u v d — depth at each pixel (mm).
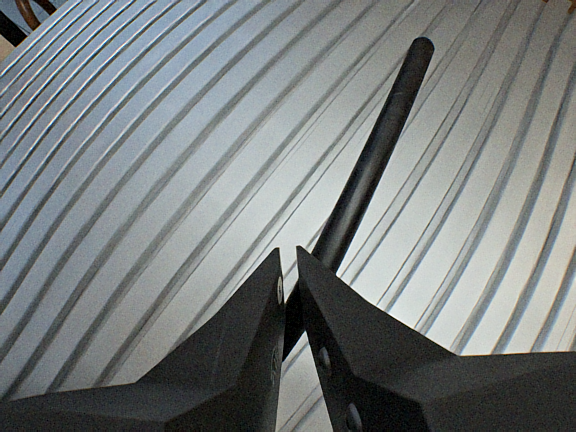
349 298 65
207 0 341
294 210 254
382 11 311
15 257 255
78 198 279
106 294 242
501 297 223
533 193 254
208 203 259
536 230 235
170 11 331
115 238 259
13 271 252
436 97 276
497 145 259
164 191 264
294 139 284
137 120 291
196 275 243
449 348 216
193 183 264
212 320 61
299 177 260
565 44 293
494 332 216
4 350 235
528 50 291
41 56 334
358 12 312
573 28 300
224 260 245
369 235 244
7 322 237
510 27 302
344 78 298
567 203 240
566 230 233
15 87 322
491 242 236
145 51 319
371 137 107
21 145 293
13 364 226
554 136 266
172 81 299
